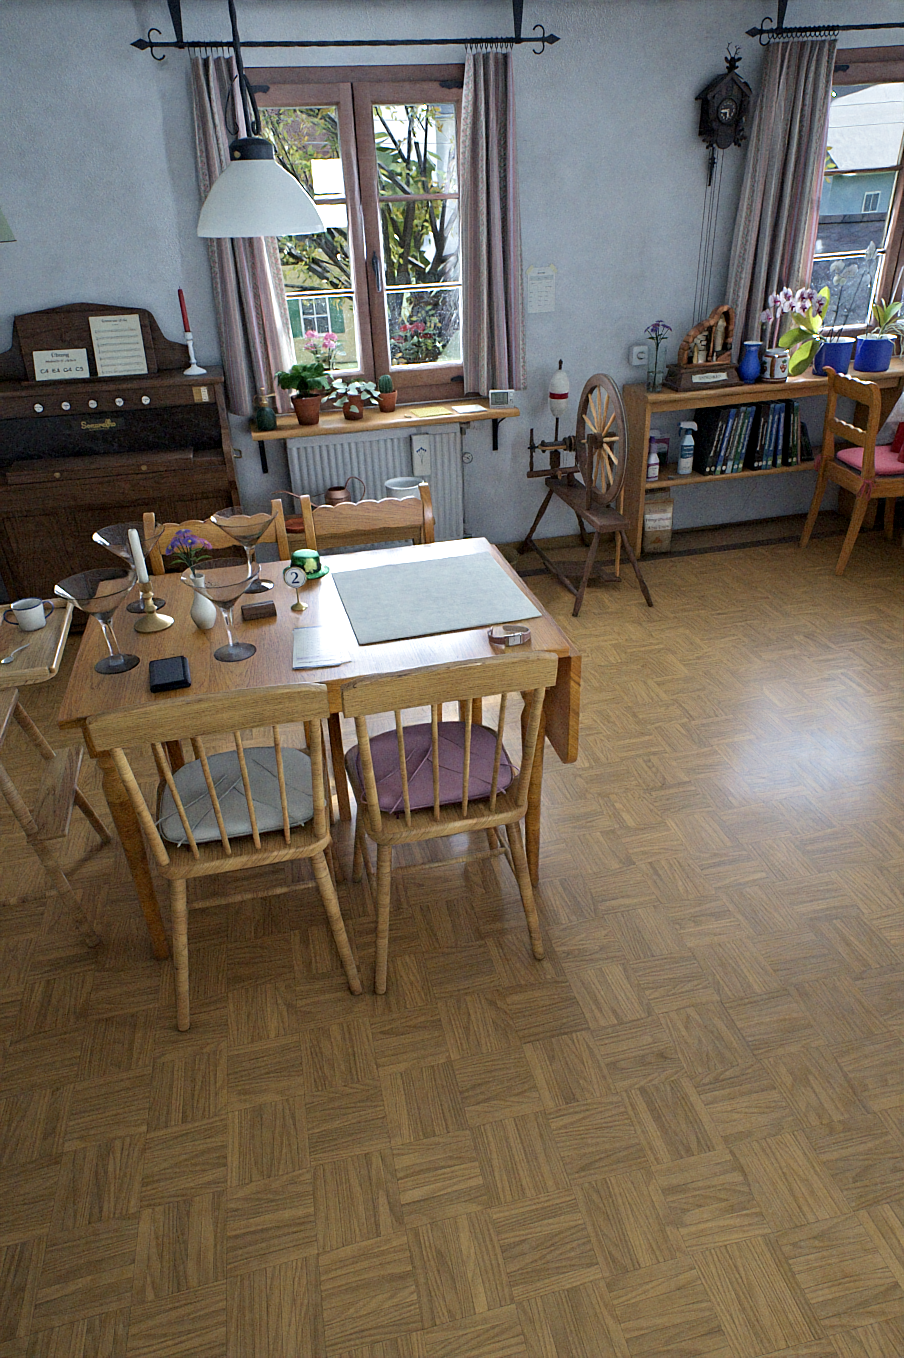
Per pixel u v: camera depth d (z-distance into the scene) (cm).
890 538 449.2
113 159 342.9
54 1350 149.8
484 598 221.7
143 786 288.0
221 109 332.1
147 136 341.9
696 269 410.9
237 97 330.1
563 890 237.7
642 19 360.6
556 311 405.5
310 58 341.9
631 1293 152.9
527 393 420.1
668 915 228.3
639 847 251.8
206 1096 188.5
